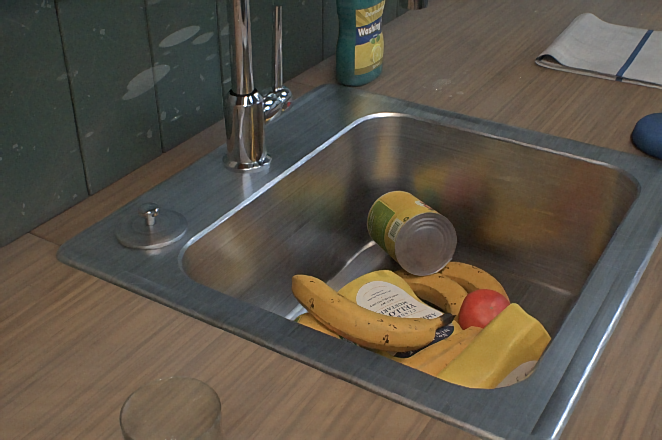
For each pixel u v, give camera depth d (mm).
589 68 1130
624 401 601
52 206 805
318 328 820
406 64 1163
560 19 1332
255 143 878
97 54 801
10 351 645
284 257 923
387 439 569
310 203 946
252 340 655
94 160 837
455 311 915
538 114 1022
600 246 942
